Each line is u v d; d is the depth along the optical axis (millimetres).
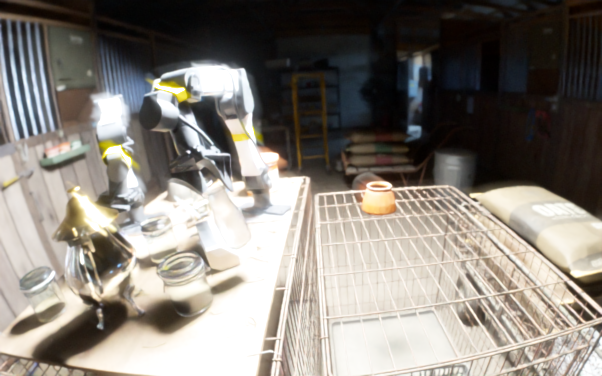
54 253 1589
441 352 1374
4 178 1153
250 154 850
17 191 1264
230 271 685
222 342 480
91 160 2092
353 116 9542
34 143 1425
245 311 556
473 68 4228
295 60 8539
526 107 3285
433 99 6353
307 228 1199
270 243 808
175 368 420
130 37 2465
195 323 520
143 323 511
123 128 626
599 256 816
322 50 8492
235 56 8247
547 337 493
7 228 1182
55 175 1664
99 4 4391
